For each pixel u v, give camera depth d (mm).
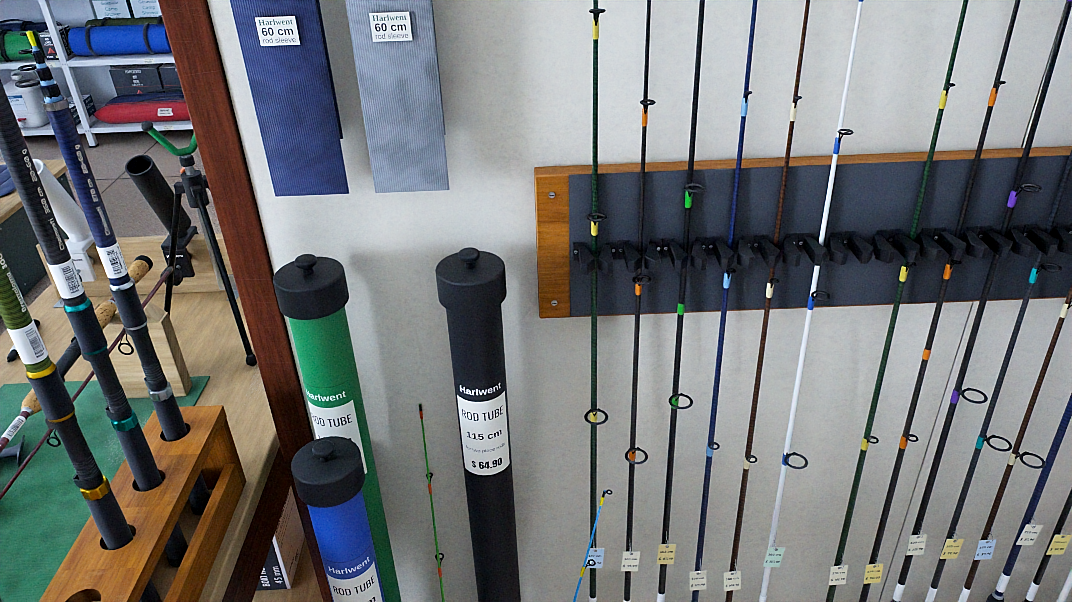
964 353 1032
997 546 1311
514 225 973
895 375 1112
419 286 1016
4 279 672
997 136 925
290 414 1120
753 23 815
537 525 1259
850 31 856
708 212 929
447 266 926
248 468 1134
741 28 852
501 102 890
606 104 894
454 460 1180
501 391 1001
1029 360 1103
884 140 924
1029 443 1188
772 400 1132
